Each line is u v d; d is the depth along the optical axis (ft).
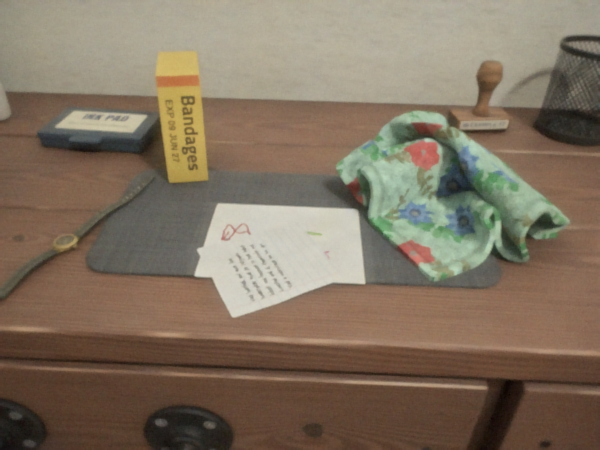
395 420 1.158
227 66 2.085
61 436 1.254
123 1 1.957
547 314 1.112
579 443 1.178
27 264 1.187
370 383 1.088
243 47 2.038
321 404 1.135
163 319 1.081
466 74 2.062
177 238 1.309
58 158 1.680
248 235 1.318
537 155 1.754
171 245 1.284
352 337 1.048
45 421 1.219
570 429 1.149
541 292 1.171
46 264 1.225
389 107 2.092
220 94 2.156
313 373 1.104
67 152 1.716
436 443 1.203
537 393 1.081
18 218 1.384
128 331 1.053
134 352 1.080
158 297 1.137
